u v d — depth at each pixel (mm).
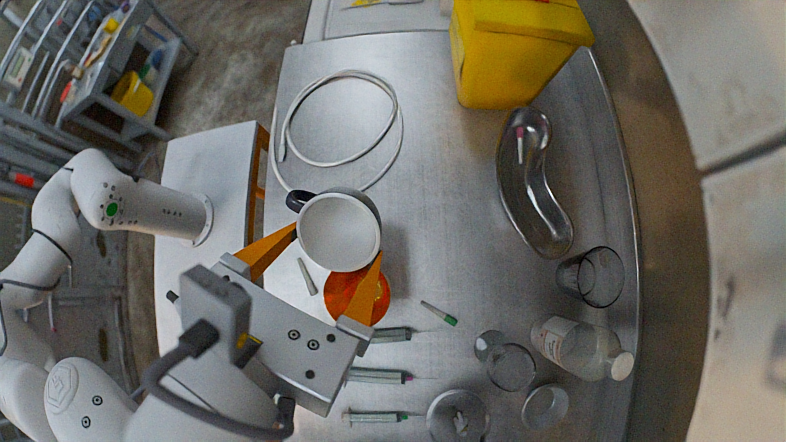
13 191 562
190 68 1513
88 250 1030
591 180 445
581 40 249
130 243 1385
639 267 348
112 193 271
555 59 298
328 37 544
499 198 445
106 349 1069
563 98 462
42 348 145
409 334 407
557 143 453
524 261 433
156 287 533
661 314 301
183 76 1508
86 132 927
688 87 60
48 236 177
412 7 548
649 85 282
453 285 432
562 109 460
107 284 1180
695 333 229
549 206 417
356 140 460
